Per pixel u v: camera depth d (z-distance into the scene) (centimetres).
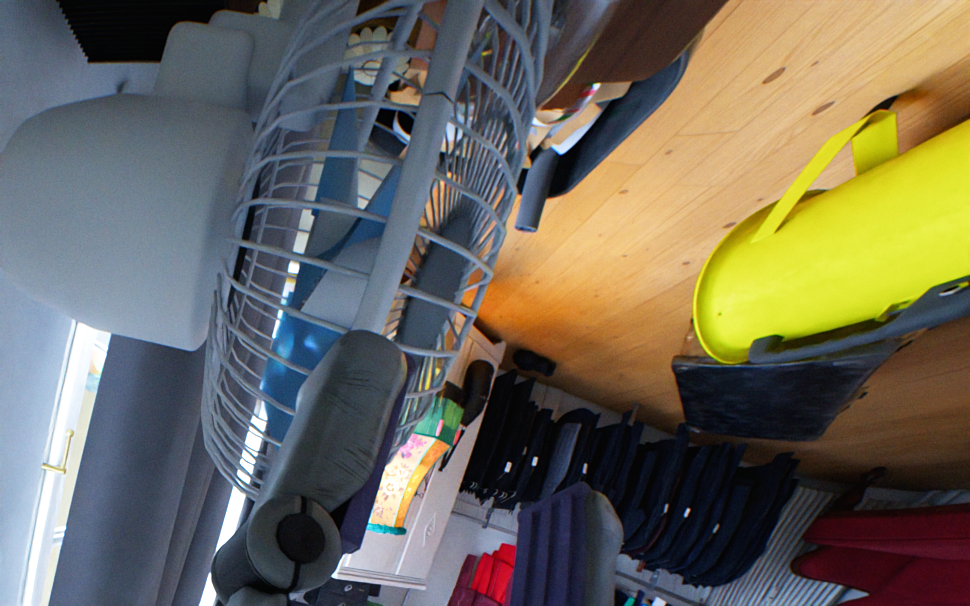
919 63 81.5
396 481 194.1
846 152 92.0
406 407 18.6
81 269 17.7
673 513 242.8
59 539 142.7
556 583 7.2
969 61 81.8
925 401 163.0
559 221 130.8
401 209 9.5
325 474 6.1
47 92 32.8
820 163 87.2
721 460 222.7
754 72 81.8
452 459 264.4
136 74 41.8
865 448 201.0
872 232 79.5
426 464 194.2
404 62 24.7
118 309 19.2
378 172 80.9
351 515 6.1
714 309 99.6
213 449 20.0
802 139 90.2
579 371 245.3
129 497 47.4
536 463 270.5
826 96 84.5
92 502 48.8
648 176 102.2
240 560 6.0
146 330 20.2
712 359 120.6
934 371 147.9
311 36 14.8
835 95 84.4
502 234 10.9
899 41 79.1
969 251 75.2
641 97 52.9
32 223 16.9
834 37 78.3
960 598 205.7
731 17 76.2
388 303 10.8
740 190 100.2
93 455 46.8
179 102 15.2
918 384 154.5
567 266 153.5
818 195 89.6
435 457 194.0
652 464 238.3
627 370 214.1
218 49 15.6
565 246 142.2
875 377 153.3
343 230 16.9
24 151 15.8
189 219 15.6
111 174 15.2
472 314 12.0
